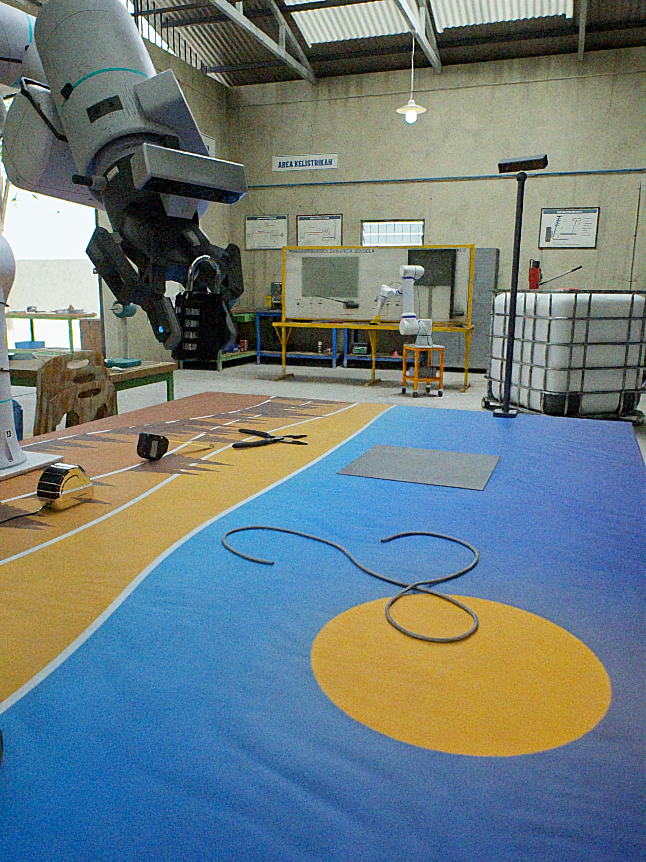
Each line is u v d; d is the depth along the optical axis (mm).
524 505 1082
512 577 810
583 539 937
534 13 8357
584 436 1602
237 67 10019
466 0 8266
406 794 460
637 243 9015
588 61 8804
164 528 962
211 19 8982
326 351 10625
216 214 10486
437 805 451
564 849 416
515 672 609
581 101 8919
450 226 9784
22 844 416
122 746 505
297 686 584
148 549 884
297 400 2071
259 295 11000
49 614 707
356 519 1008
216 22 9000
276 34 9243
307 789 464
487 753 502
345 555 872
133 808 445
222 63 10060
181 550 882
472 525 988
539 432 1641
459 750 505
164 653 634
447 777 477
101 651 636
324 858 408
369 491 1148
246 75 10330
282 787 466
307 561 851
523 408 6141
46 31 611
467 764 490
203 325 533
